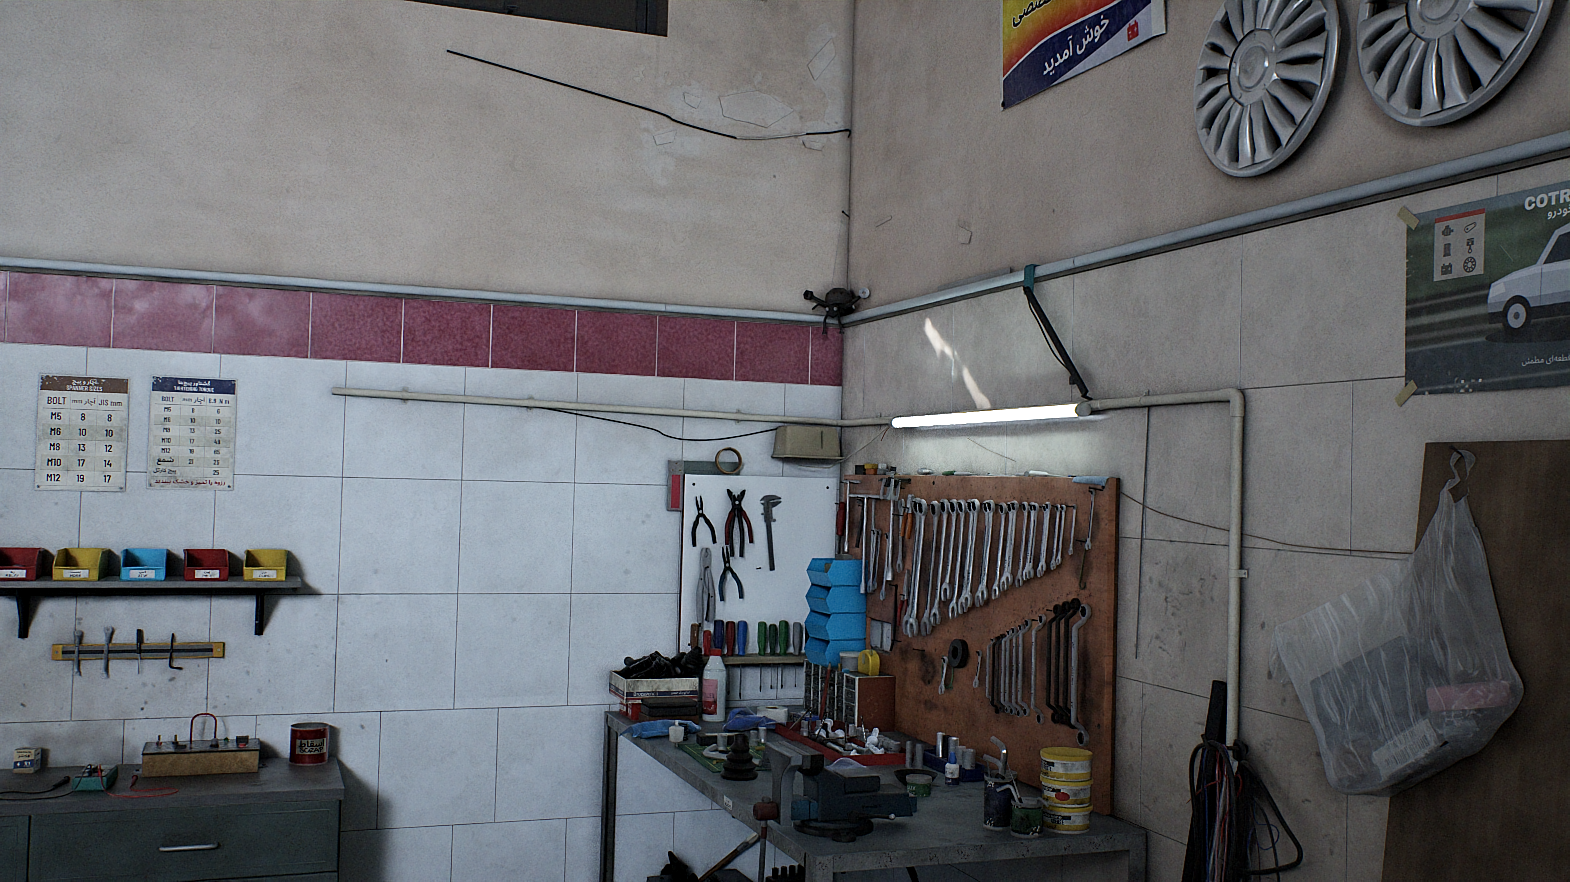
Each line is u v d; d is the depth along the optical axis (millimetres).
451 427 4141
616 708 4294
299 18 4029
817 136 4579
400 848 4064
